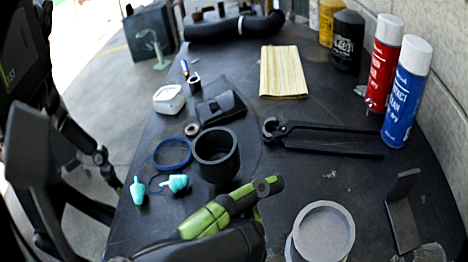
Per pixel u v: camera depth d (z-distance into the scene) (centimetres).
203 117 51.1
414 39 28.9
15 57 28.1
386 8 50.5
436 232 24.4
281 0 285.6
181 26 284.0
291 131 46.7
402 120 34.9
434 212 27.0
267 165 41.6
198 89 61.5
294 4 195.0
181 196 38.9
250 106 54.0
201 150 38.0
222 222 15.5
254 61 68.9
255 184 18.9
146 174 43.2
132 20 266.9
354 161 39.0
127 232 34.1
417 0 35.1
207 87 62.1
